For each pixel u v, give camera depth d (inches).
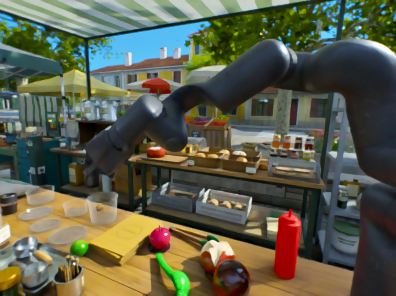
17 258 24.09
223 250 22.61
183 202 88.37
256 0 76.08
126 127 17.86
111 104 107.03
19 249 23.57
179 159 81.86
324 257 66.52
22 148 118.59
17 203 35.00
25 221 32.23
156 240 25.45
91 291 20.14
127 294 19.90
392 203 14.35
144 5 81.23
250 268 23.57
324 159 81.74
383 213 14.72
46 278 20.86
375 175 14.22
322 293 20.50
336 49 12.66
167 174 143.50
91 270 22.81
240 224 76.70
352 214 61.87
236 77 15.77
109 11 84.29
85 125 120.88
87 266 23.32
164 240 25.61
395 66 12.38
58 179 109.96
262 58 14.88
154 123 17.47
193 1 77.03
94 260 24.27
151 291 20.29
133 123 17.48
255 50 15.24
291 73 16.39
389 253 15.12
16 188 39.35
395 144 12.77
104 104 106.19
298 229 21.28
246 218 80.05
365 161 14.73
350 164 60.20
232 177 71.13
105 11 84.28
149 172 107.69
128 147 18.78
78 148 108.92
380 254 15.40
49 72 157.24
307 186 60.49
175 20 96.57
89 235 29.04
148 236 27.43
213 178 129.98
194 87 18.75
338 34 74.29
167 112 19.75
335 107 73.40
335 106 73.36
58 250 24.67
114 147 19.25
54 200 39.79
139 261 24.27
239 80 15.74
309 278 22.33
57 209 36.28
